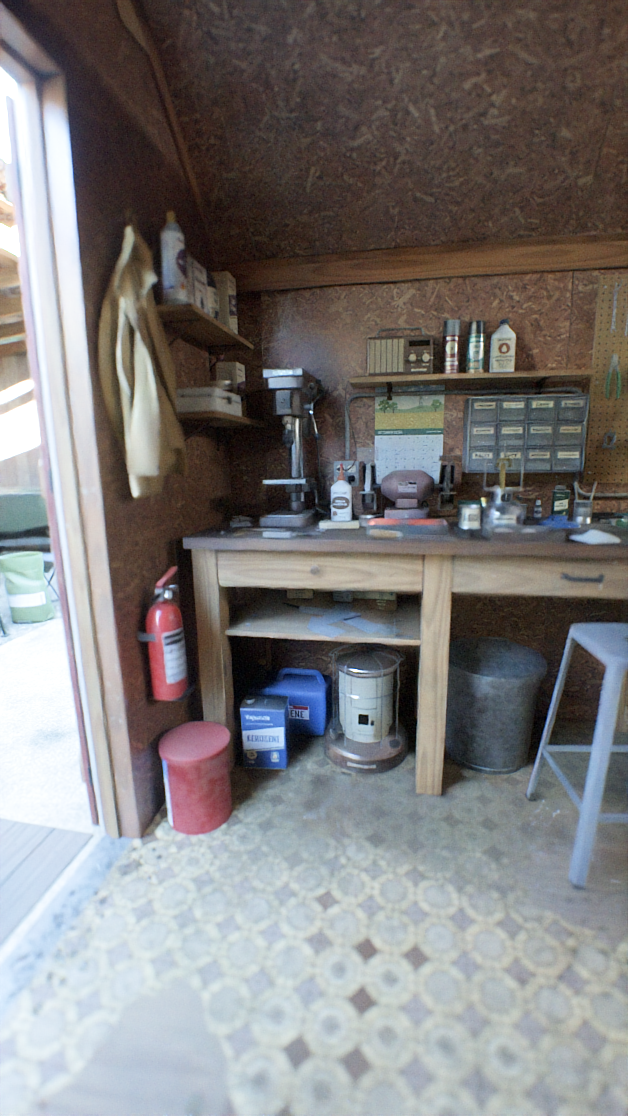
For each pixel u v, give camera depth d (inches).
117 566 52.46
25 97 41.63
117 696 53.82
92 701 54.03
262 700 71.64
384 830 58.80
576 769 69.39
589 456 73.14
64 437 47.86
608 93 53.91
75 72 42.76
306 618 71.47
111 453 50.83
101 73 46.39
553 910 47.62
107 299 47.89
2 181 109.82
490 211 66.22
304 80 56.32
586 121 56.40
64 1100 33.04
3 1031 37.27
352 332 76.60
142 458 50.01
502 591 57.51
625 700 77.19
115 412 50.26
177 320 59.96
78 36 42.82
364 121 59.16
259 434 82.77
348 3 50.21
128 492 54.19
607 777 67.42
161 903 49.13
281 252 74.46
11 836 57.76
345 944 44.68
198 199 67.83
